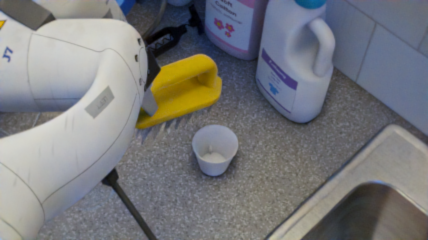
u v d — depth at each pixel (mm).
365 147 1126
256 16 1124
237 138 1129
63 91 557
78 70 548
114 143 519
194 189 1075
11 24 571
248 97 1175
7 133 1111
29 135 479
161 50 1186
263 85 1154
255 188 1081
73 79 550
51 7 583
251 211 1059
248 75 1200
